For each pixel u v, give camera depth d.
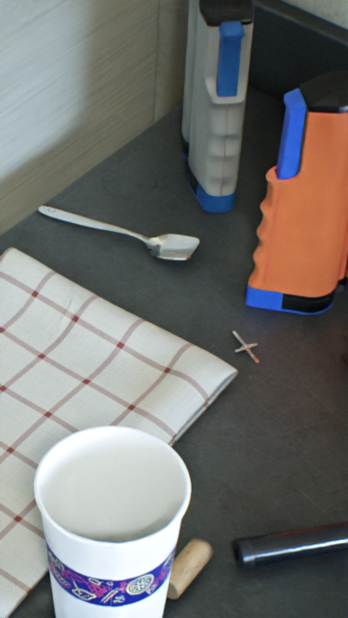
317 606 1.031
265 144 1.375
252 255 1.274
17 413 1.153
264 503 1.093
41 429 1.141
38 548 1.065
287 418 1.148
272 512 1.088
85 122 1.433
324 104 1.085
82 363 1.186
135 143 1.382
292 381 1.174
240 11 1.210
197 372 1.162
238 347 1.201
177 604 1.036
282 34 1.368
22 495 1.098
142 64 1.458
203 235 1.293
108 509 0.968
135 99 1.479
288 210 1.154
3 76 1.304
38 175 1.417
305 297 1.210
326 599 1.035
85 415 1.149
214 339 1.208
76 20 1.344
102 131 1.462
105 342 1.195
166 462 0.917
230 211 1.313
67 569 0.902
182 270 1.264
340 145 1.103
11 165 1.377
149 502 0.950
